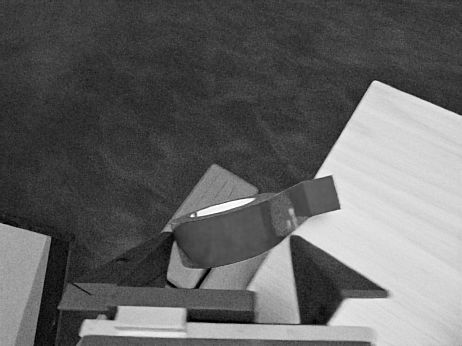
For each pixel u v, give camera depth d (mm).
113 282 106
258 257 1019
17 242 1180
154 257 153
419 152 334
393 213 308
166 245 181
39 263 1290
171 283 1075
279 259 299
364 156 337
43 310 1284
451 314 267
